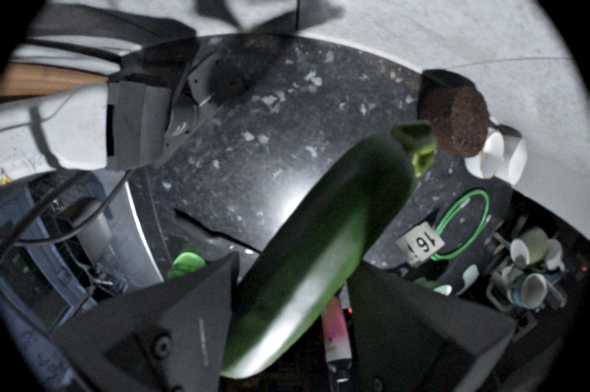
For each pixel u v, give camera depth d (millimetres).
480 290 437
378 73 188
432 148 51
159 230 306
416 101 201
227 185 263
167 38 152
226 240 300
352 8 97
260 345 63
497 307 301
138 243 334
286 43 175
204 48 171
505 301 345
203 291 50
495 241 327
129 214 288
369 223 54
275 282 63
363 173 54
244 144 236
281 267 62
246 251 316
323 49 178
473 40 63
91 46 87
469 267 394
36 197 177
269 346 64
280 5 109
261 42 173
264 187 265
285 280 61
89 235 206
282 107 214
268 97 208
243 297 70
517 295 160
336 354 247
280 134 230
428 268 368
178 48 166
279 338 64
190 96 192
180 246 325
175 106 154
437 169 247
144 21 94
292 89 204
